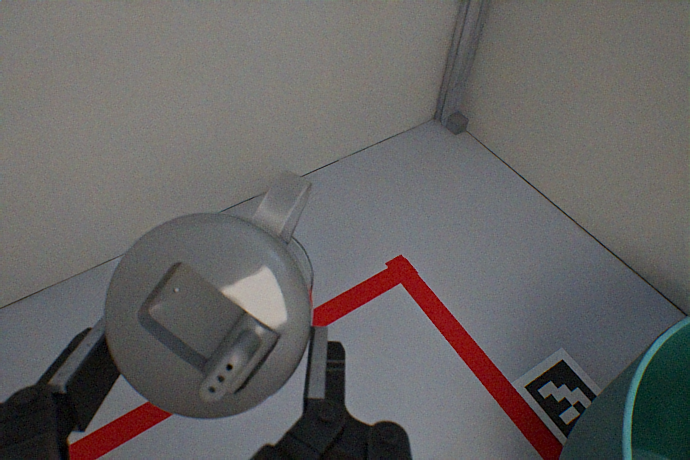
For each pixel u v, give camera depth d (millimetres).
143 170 548
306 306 150
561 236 664
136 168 540
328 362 154
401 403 512
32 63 401
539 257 640
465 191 716
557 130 638
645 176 555
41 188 490
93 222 561
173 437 485
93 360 146
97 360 149
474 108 764
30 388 130
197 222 147
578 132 610
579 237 664
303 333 149
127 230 602
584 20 537
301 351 150
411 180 728
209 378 122
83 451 474
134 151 522
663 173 535
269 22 503
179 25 450
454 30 687
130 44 436
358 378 528
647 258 602
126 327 145
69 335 553
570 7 545
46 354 538
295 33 532
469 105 772
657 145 527
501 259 637
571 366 543
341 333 563
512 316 582
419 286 607
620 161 575
